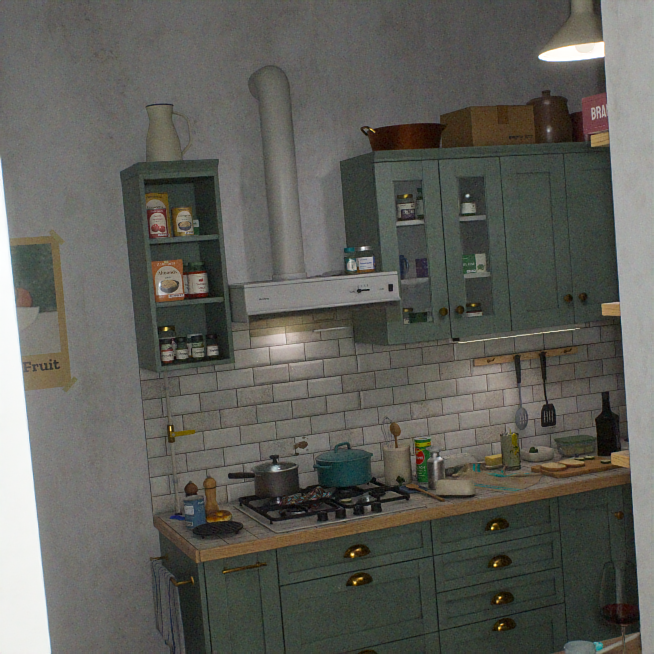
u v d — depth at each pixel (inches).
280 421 172.87
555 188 175.40
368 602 155.09
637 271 68.31
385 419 179.59
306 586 151.14
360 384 177.71
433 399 182.91
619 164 68.88
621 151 68.57
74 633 162.27
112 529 163.85
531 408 189.95
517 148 171.88
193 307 166.51
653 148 65.73
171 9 164.44
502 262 172.24
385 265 164.72
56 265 159.42
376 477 179.41
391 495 165.73
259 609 149.02
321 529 149.98
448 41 181.93
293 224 165.29
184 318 166.05
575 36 125.95
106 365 162.66
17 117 156.70
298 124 172.60
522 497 161.77
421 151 165.49
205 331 167.34
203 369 167.82
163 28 164.09
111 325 162.73
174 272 157.16
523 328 174.09
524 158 173.08
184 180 159.57
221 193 168.32
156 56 163.84
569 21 128.66
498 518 162.09
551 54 134.32
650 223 66.69
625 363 70.39
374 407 178.93
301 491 167.55
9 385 27.66
